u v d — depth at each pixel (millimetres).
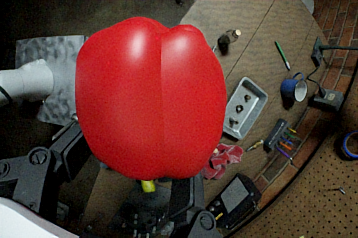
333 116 352
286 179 451
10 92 238
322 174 306
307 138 440
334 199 228
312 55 399
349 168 223
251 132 511
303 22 356
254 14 353
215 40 385
